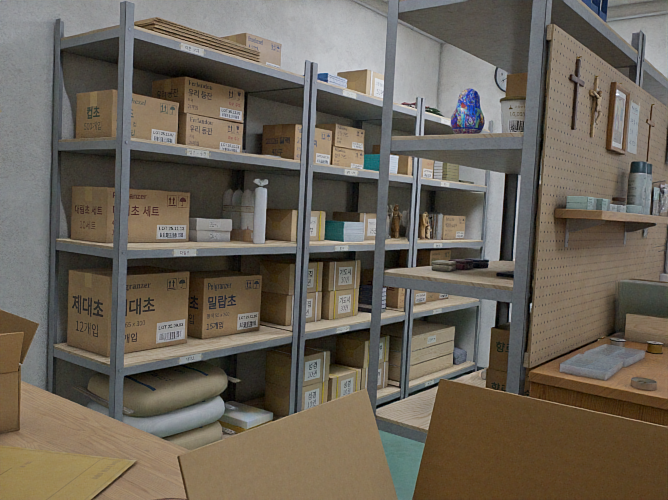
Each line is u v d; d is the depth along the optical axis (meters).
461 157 2.116
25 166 2.684
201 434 2.931
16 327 1.174
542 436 0.503
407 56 4.896
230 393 3.657
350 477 0.501
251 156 2.983
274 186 3.866
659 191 2.764
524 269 1.748
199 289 3.071
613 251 2.320
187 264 3.395
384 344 4.188
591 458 0.480
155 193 2.819
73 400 2.941
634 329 2.242
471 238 5.145
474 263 2.327
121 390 2.527
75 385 2.943
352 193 4.448
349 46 4.328
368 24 4.476
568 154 1.864
